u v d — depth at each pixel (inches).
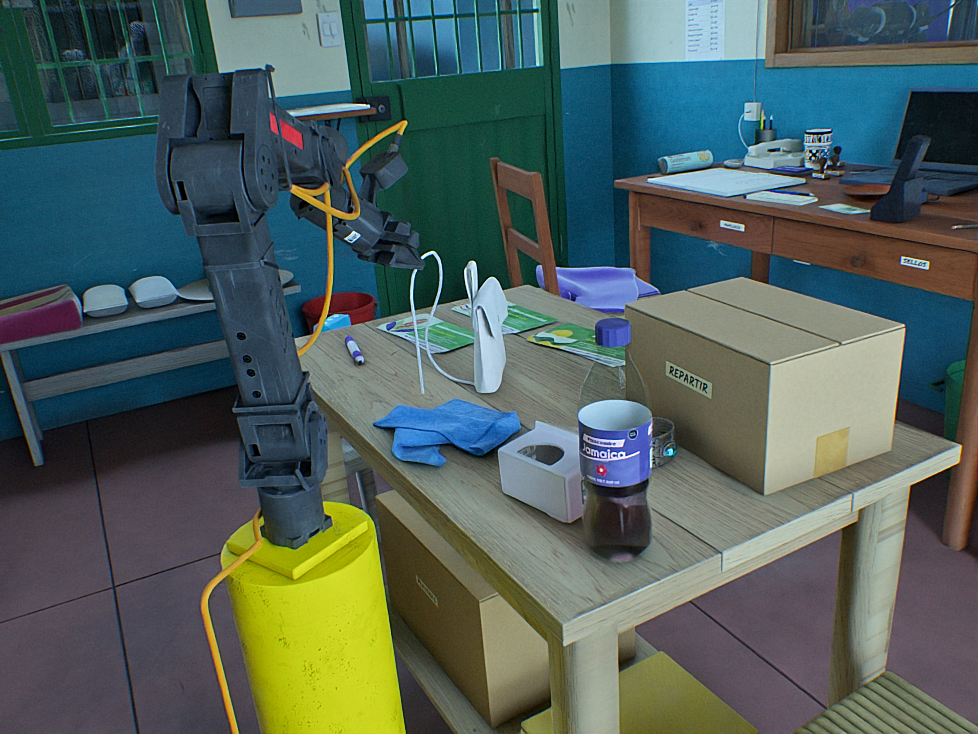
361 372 52.31
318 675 32.81
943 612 69.97
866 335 34.71
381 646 34.74
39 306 112.71
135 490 101.70
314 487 32.63
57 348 119.07
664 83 135.59
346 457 66.99
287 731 34.01
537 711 54.18
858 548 40.33
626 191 151.60
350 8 123.78
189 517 94.55
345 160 40.33
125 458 110.42
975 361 71.28
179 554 87.48
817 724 37.39
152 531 92.29
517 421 42.32
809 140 103.68
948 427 87.57
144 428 119.27
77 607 80.09
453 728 53.69
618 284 103.17
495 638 50.86
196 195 26.78
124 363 116.64
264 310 29.13
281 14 117.84
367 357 54.82
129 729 64.64
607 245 158.35
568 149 148.13
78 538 92.11
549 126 145.08
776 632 69.26
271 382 30.69
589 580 30.48
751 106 119.22
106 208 116.59
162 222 120.52
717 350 35.56
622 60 143.86
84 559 87.99
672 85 134.01
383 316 141.15
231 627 75.42
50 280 116.04
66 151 112.25
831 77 107.08
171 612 78.21
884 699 38.48
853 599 41.44
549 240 88.27
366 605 33.35
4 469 110.12
